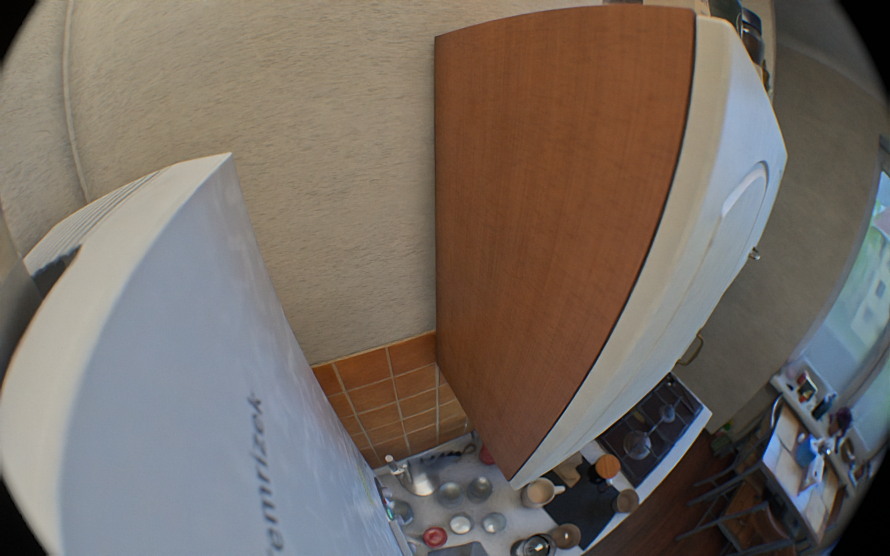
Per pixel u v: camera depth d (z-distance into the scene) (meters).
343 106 0.281
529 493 0.746
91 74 0.101
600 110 0.133
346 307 0.431
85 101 0.113
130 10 0.091
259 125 0.251
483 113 0.236
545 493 0.729
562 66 0.144
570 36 0.128
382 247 0.402
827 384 0.530
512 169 0.224
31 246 0.074
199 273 0.084
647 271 0.136
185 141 0.218
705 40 0.062
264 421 0.104
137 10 0.098
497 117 0.220
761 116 0.103
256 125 0.250
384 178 0.350
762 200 0.254
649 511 1.103
